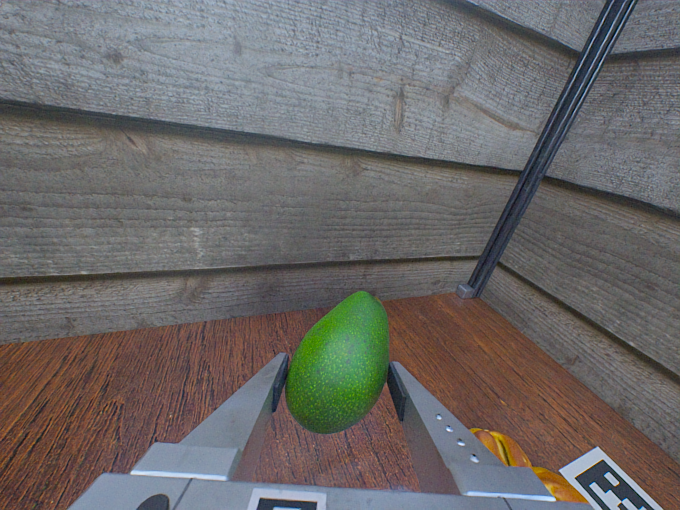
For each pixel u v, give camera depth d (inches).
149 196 13.07
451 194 19.80
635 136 15.85
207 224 14.74
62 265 13.31
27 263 12.75
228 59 11.44
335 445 12.60
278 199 15.40
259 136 13.38
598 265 17.66
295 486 2.37
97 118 10.97
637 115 15.75
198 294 16.79
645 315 15.67
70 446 10.95
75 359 14.21
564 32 16.21
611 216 16.97
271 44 11.68
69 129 10.85
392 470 12.08
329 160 15.26
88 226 12.83
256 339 17.37
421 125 16.11
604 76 17.10
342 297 21.44
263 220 15.75
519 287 22.71
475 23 14.16
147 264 14.73
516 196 21.78
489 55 15.33
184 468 2.75
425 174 18.06
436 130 16.63
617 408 16.97
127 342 15.62
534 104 18.19
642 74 15.50
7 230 11.84
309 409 5.06
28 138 10.57
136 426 11.95
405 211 19.12
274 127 13.40
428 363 17.97
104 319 15.51
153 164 12.45
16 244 12.21
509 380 17.82
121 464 10.71
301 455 12.01
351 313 6.11
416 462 4.21
